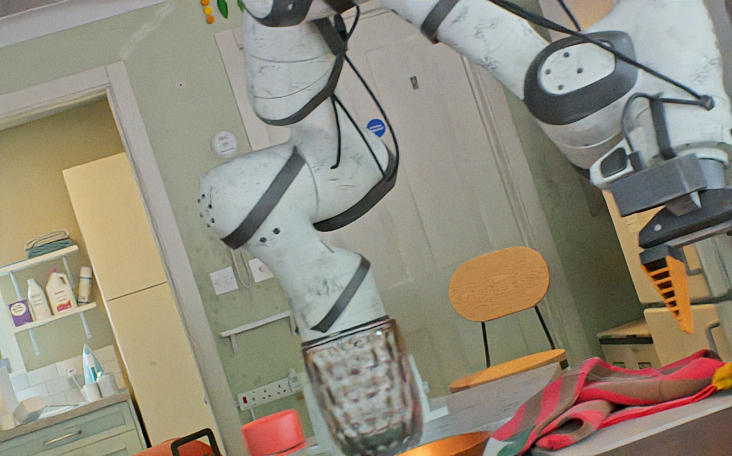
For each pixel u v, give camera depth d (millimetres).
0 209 7580
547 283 4340
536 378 1909
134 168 5427
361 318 1820
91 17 5414
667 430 1199
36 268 7586
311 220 1848
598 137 1380
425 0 1477
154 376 7081
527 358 4226
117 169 7134
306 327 1835
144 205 5423
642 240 1318
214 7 5503
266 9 1595
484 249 5708
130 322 7083
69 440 6983
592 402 1308
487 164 5728
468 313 4412
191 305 5379
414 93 5706
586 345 5620
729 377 1235
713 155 1299
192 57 5473
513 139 5640
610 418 1294
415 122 5697
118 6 5432
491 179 5726
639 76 1334
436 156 5700
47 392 7536
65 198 7640
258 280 5437
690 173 1233
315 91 1758
